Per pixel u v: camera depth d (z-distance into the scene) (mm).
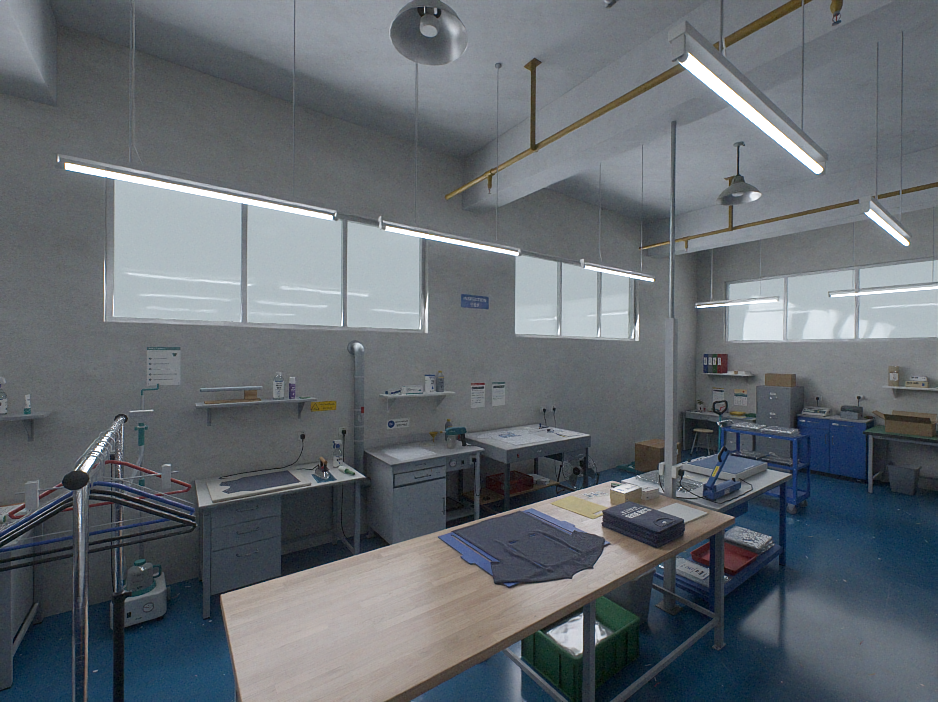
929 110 3806
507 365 5297
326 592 1757
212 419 3413
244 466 3552
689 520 2519
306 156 3834
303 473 3522
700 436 8128
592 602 1836
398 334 4395
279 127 3697
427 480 3871
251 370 3579
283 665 1349
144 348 3150
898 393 5914
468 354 4935
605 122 3252
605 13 2743
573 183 5508
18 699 2176
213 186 2129
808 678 2355
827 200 5196
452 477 4812
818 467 6276
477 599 1715
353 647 1433
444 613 1622
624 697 2001
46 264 2837
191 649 2548
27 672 2358
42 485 2833
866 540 4107
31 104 2790
